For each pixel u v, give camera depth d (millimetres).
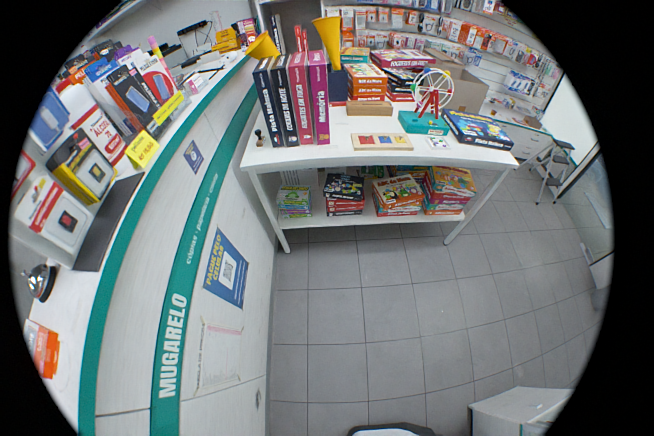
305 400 955
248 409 686
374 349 1059
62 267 239
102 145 277
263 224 1134
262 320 1009
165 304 379
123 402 208
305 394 972
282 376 1033
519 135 1385
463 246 1295
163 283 381
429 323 1084
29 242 144
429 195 1012
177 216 442
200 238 538
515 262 1165
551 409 365
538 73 975
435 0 751
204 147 550
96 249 239
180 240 457
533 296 1012
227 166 709
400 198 989
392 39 1081
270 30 1052
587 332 720
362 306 1191
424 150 674
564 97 928
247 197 908
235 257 759
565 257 1078
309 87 633
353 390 959
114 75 235
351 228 1467
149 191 329
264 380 925
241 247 824
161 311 370
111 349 223
